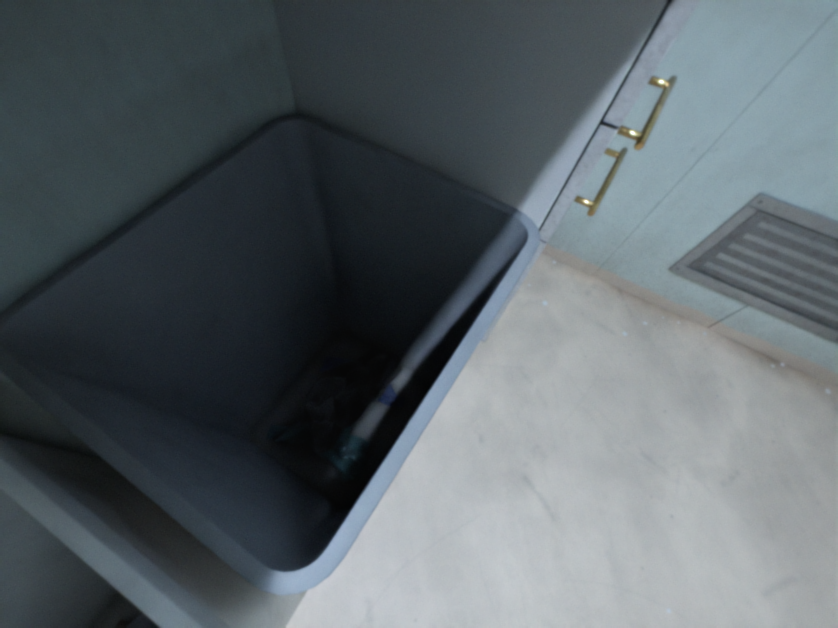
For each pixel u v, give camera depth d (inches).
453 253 17.81
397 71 14.36
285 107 18.30
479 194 14.77
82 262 12.49
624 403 32.04
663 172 27.39
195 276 16.75
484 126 14.21
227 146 16.58
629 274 35.93
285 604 14.86
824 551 27.20
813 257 26.38
